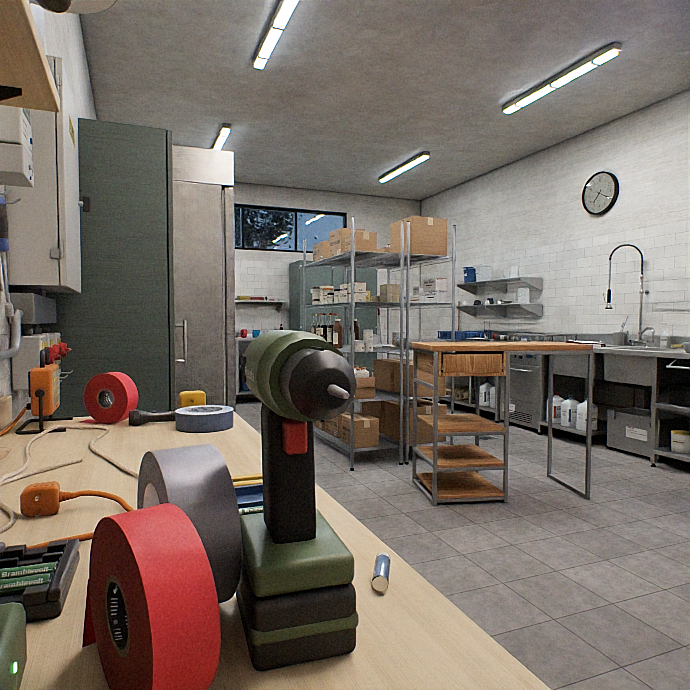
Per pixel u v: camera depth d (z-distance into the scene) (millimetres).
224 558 389
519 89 4506
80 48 3461
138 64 4076
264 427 406
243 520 432
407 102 4778
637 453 4410
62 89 1309
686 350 3894
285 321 7885
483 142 5845
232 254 2680
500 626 1968
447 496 3252
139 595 286
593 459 4347
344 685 340
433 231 4250
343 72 4202
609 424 4663
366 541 562
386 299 4931
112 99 4723
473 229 7343
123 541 303
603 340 5335
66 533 582
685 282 4553
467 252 7482
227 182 2655
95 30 3599
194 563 301
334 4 3299
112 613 332
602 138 5325
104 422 1198
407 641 387
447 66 4101
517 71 4181
